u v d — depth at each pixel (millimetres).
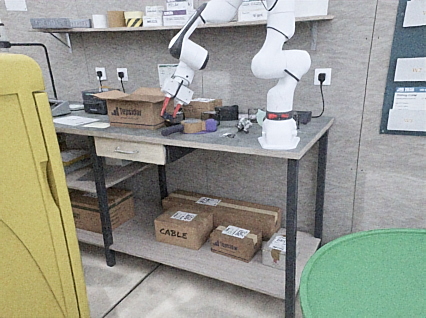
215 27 2190
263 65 1547
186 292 2117
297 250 2126
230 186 2595
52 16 2858
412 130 1953
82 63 2870
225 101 2409
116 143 2011
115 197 2550
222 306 2000
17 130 1470
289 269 1772
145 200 2969
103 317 1985
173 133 1920
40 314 1719
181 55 1654
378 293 737
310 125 1960
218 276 1998
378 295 731
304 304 695
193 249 2253
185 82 1747
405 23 1835
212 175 2637
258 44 2199
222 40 2294
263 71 1558
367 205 2198
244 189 2549
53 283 1710
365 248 882
